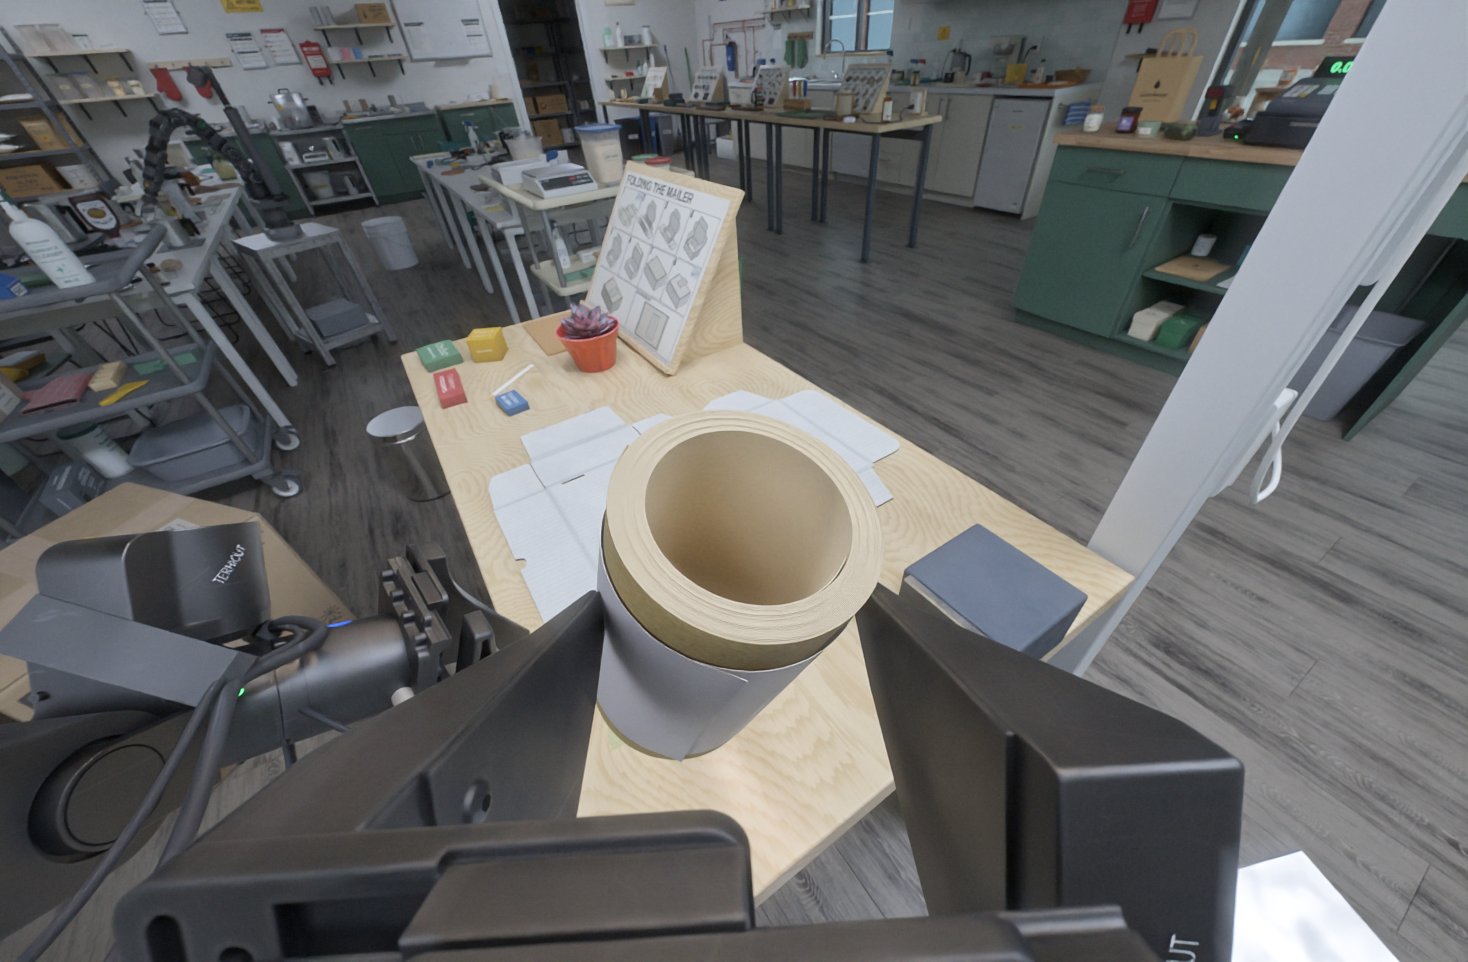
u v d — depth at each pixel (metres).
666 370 0.966
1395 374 2.251
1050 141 4.227
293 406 2.759
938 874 0.089
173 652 0.216
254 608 0.260
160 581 0.229
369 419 2.612
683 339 0.953
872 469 0.736
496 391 0.975
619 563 0.109
